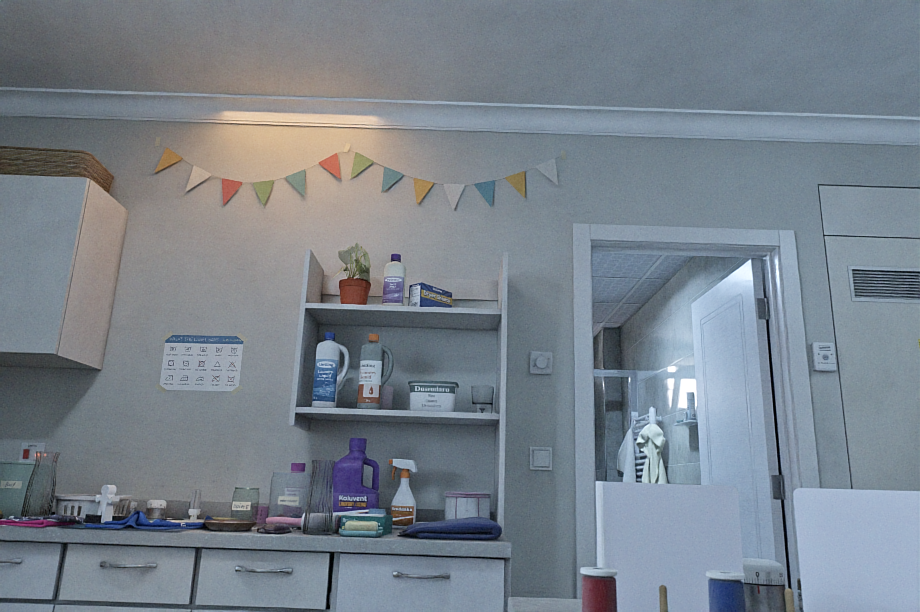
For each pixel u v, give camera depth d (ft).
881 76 8.431
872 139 9.462
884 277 9.797
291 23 7.832
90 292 8.282
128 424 8.446
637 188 9.300
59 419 8.457
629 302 16.200
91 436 8.406
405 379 8.608
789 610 2.064
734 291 10.019
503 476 7.371
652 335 15.531
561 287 8.931
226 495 8.233
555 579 8.007
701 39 7.863
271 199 9.231
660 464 14.037
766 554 8.717
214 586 6.054
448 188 9.264
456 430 8.447
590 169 9.370
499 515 7.266
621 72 8.532
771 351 9.128
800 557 2.378
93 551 6.125
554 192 9.279
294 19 7.763
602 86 8.840
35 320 7.692
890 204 9.258
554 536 8.131
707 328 11.036
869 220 9.196
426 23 7.753
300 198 9.237
